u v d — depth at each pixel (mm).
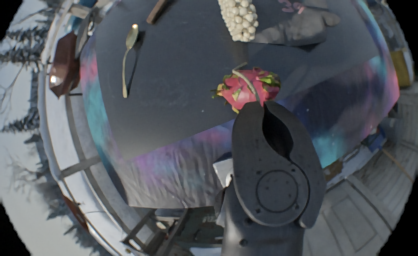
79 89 1101
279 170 64
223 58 247
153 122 318
